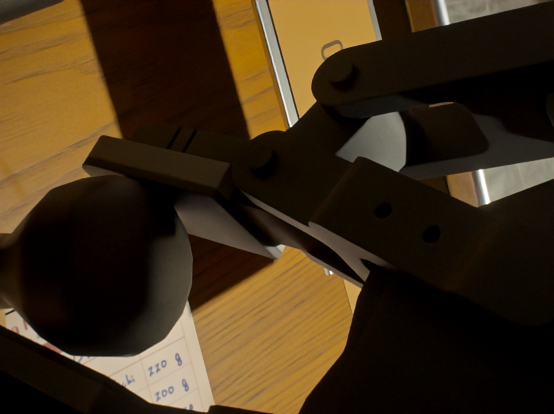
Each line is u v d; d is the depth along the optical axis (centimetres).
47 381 15.9
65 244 16.1
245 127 44.7
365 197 14.1
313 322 47.7
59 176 38.0
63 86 38.1
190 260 17.6
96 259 16.1
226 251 43.9
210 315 43.2
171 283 17.1
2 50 36.3
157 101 41.3
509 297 11.9
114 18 39.8
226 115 43.9
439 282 12.8
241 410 13.1
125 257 16.3
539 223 13.3
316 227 14.6
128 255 16.3
